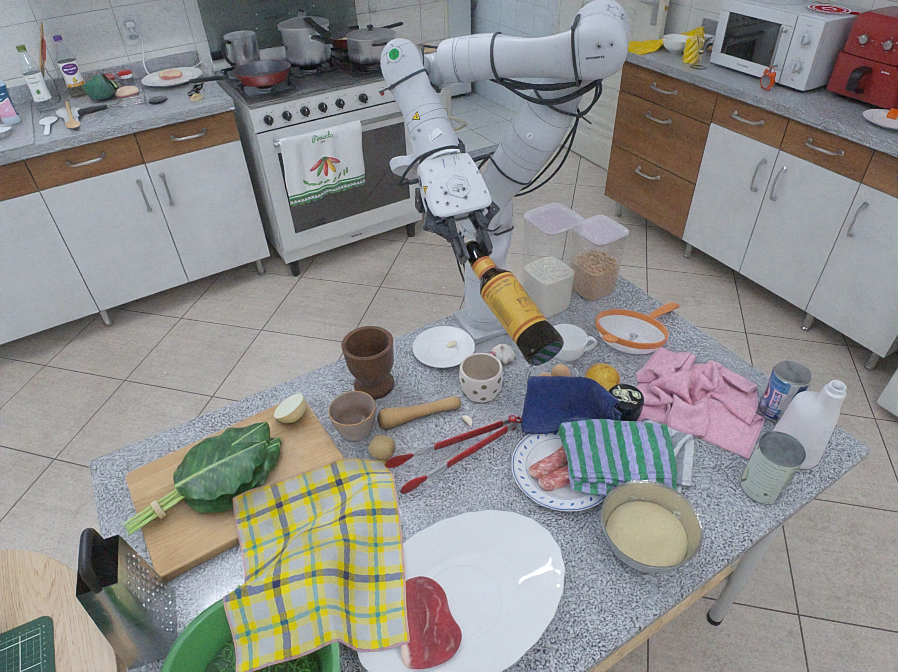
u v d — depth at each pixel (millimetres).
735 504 1028
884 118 2037
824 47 2153
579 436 1074
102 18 2455
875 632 1578
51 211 2259
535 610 879
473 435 1149
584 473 1027
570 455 1041
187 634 800
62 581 969
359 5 2991
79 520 1925
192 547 969
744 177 2468
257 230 2771
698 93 2511
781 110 2191
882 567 1721
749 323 2599
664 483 1031
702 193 2686
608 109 3579
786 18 2188
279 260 3088
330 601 834
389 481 1029
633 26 3183
